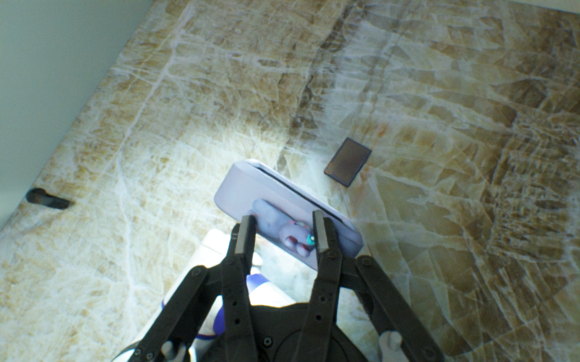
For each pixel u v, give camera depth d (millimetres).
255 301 393
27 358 581
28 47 590
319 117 624
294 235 181
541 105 552
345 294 516
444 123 574
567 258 475
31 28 582
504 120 556
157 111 702
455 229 516
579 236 481
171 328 123
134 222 627
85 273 613
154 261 594
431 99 593
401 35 648
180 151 659
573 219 489
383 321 124
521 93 565
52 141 707
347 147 579
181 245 594
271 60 688
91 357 560
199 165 640
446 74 603
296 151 611
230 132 651
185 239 597
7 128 611
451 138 563
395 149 576
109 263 610
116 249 616
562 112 542
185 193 627
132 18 774
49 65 637
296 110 639
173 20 780
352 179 561
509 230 501
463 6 642
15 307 618
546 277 472
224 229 588
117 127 709
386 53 641
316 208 214
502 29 610
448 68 606
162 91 717
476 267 493
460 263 499
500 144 544
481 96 577
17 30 563
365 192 562
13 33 559
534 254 484
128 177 663
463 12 638
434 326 479
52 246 645
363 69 639
